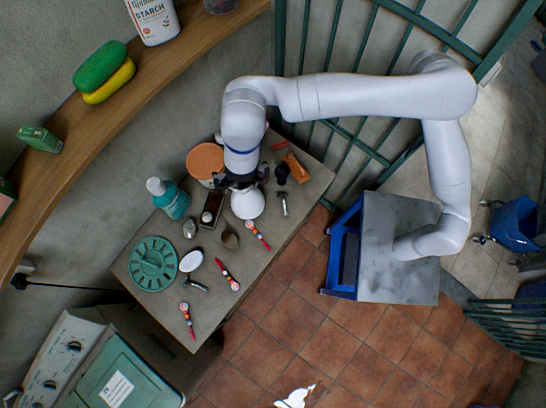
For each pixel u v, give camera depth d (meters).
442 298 1.553
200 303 0.832
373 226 0.901
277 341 1.484
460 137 0.408
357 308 1.543
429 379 1.395
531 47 2.516
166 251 0.875
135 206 0.822
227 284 0.852
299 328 1.508
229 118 0.363
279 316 1.528
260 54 0.860
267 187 0.950
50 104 0.369
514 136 1.955
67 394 0.665
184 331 0.803
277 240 0.896
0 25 0.184
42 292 0.601
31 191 0.338
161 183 0.707
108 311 0.808
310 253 1.640
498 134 1.948
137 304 1.060
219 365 1.435
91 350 0.728
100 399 0.657
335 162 1.272
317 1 0.596
